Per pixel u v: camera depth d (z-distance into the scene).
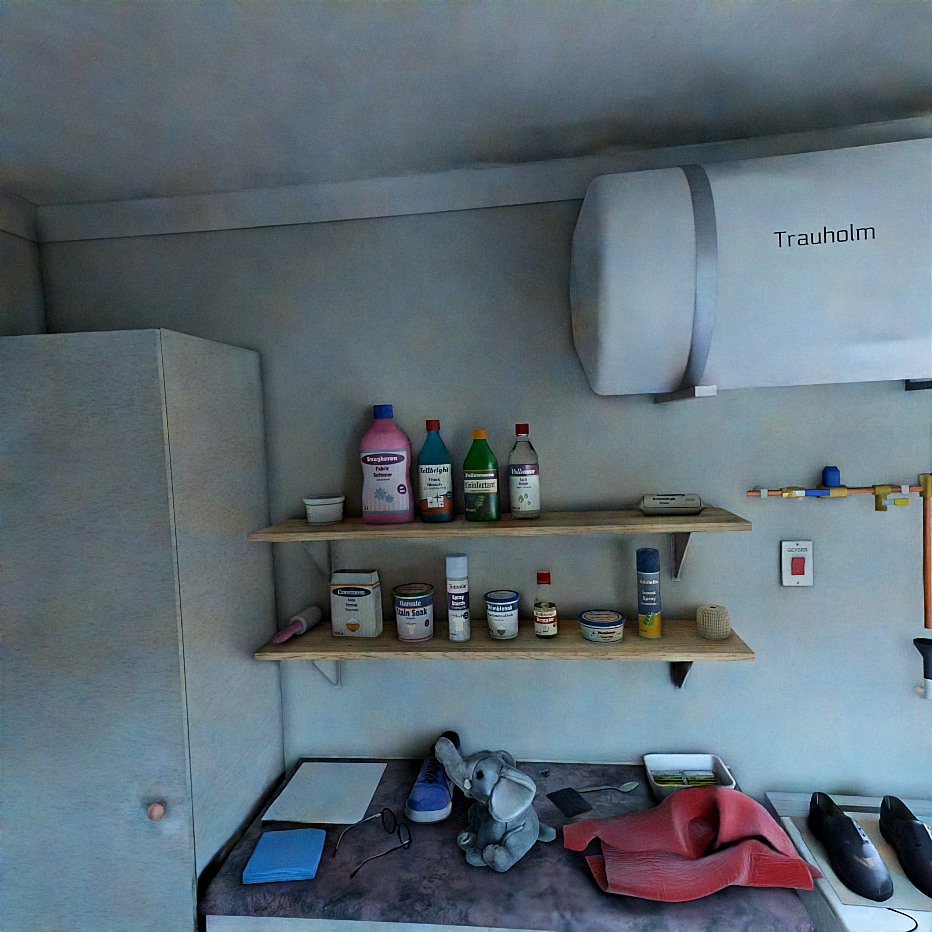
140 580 1.374
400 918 1.276
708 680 1.714
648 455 1.694
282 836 1.469
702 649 1.485
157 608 1.374
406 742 1.833
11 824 1.450
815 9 1.077
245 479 1.692
